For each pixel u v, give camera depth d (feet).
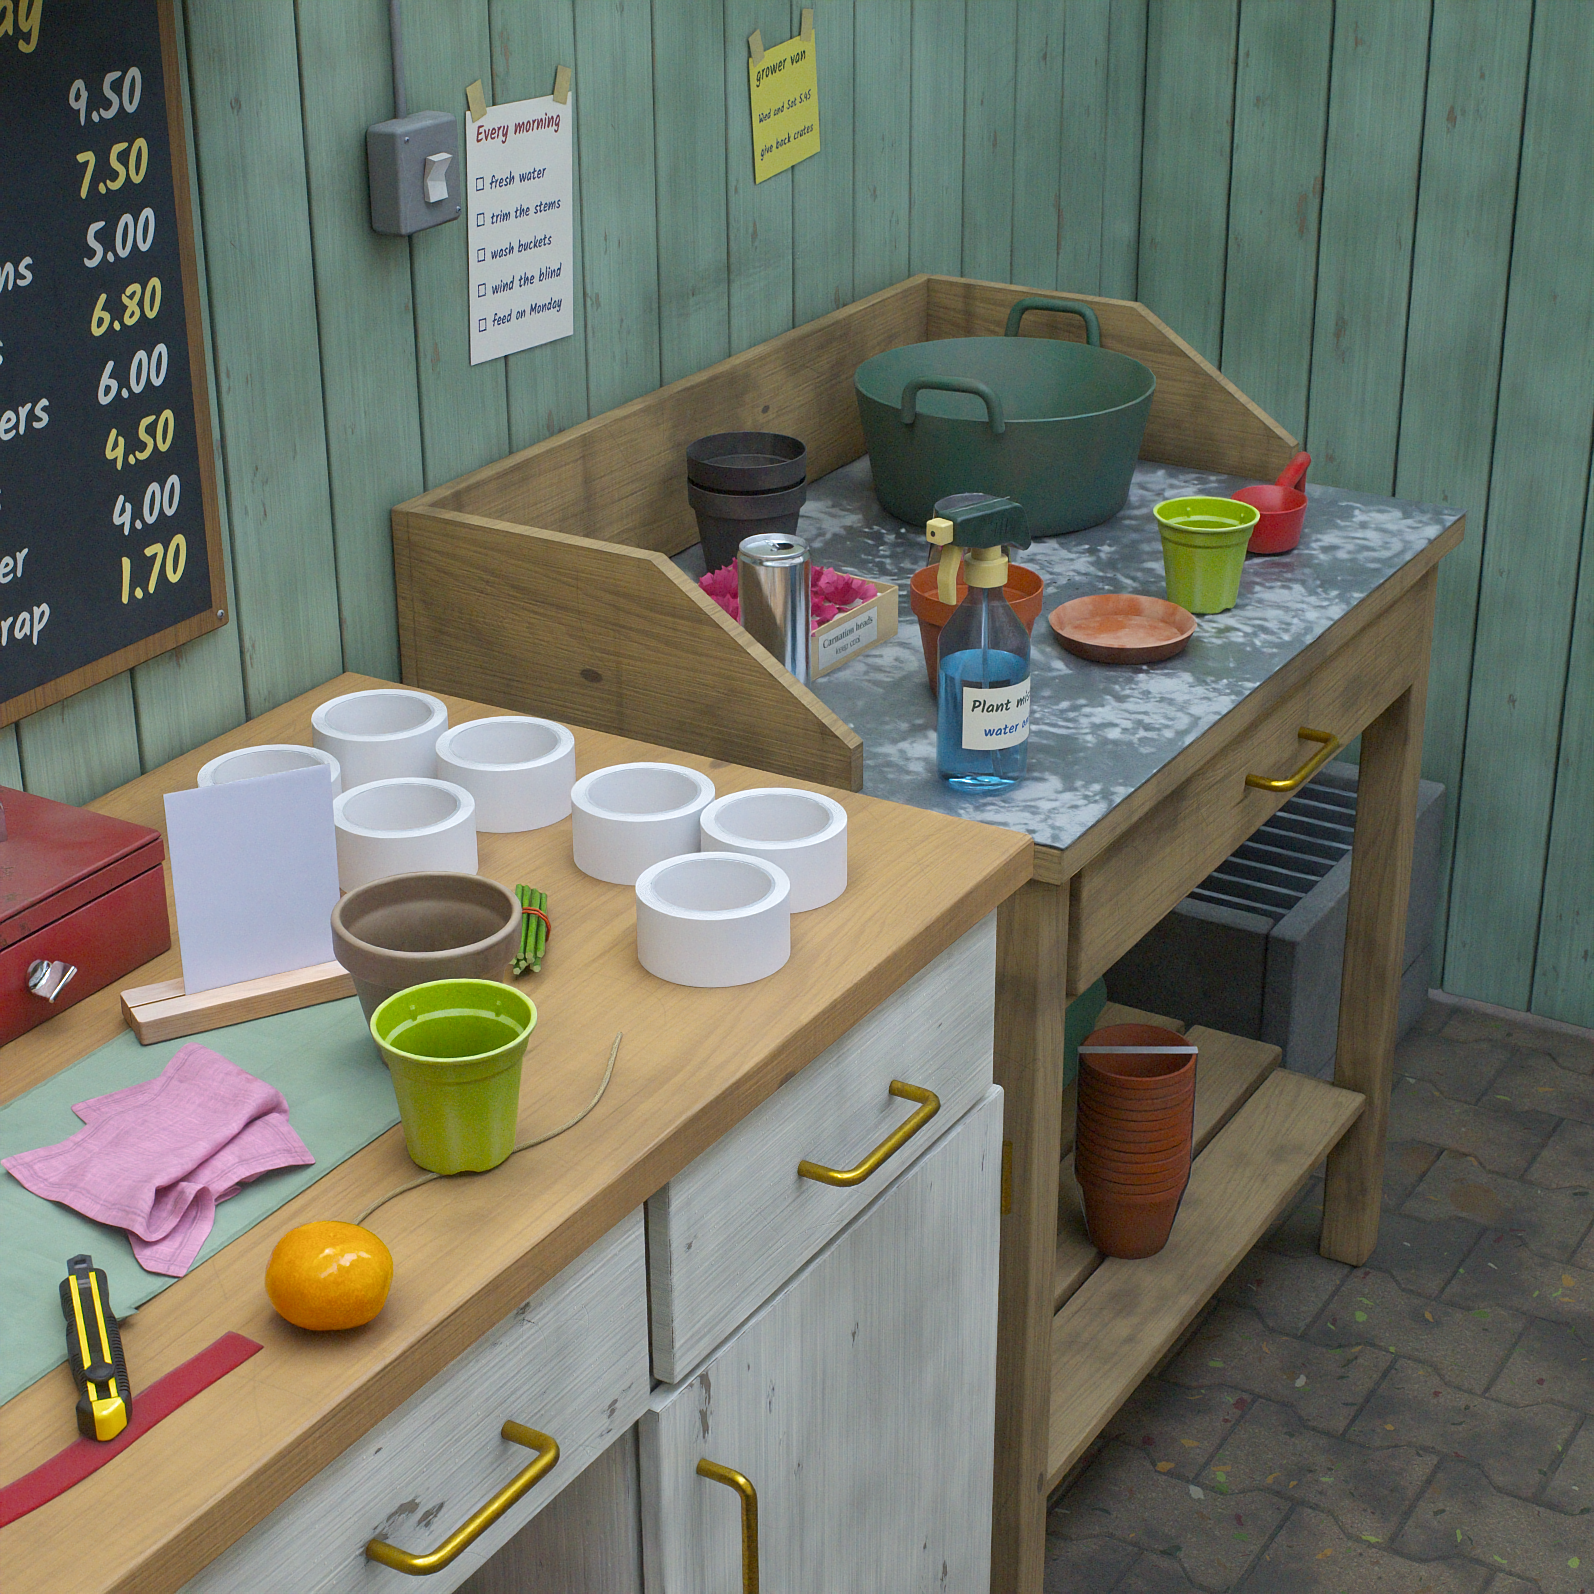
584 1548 6.002
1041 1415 7.802
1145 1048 8.882
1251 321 11.391
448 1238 5.150
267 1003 5.884
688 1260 5.726
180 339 6.779
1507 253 10.753
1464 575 11.308
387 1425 4.911
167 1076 5.593
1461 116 10.655
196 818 5.736
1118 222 11.340
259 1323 4.912
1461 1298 10.100
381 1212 5.230
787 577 7.348
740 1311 5.970
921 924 6.282
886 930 6.250
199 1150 5.258
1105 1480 9.188
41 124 6.255
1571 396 10.818
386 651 7.820
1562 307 10.713
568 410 8.326
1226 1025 10.634
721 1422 6.002
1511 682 11.364
